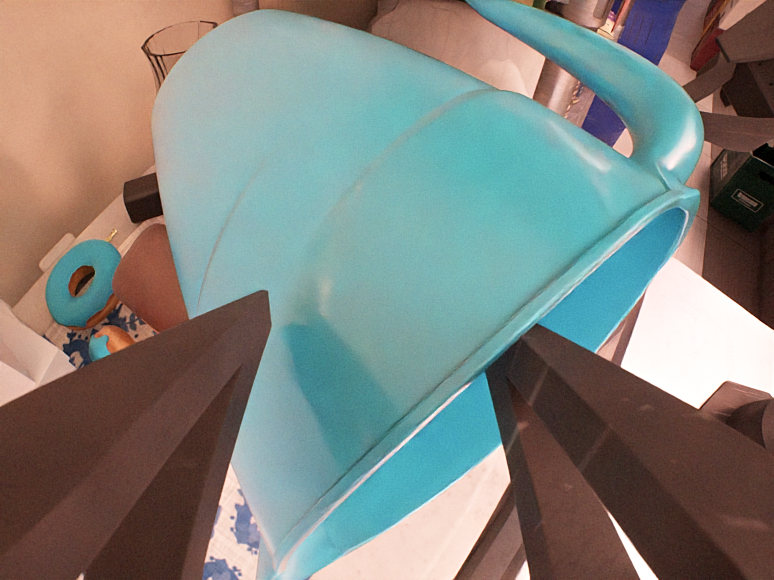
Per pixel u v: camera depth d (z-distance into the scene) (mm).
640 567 388
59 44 359
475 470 353
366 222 100
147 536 59
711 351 528
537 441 76
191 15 484
